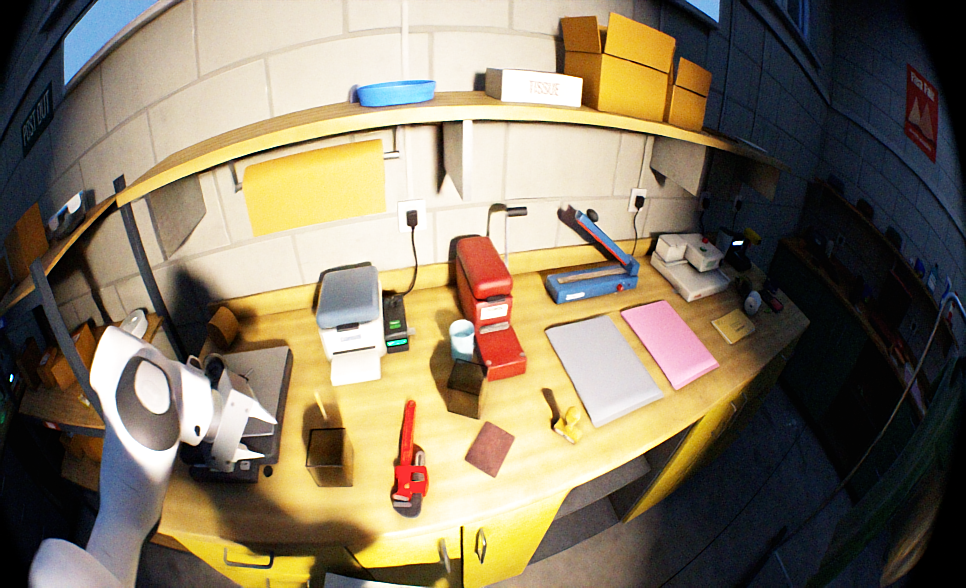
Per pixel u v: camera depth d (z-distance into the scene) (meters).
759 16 0.765
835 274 1.237
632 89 0.656
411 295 1.030
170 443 0.202
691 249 1.113
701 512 1.221
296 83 0.662
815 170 1.482
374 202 0.762
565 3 0.719
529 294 1.046
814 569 0.655
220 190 0.719
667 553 1.110
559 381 0.784
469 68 0.770
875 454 0.631
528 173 0.972
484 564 0.825
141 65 0.426
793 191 1.483
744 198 1.327
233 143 0.468
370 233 0.934
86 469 0.546
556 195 1.037
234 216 0.770
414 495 0.548
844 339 1.088
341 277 0.842
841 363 1.107
